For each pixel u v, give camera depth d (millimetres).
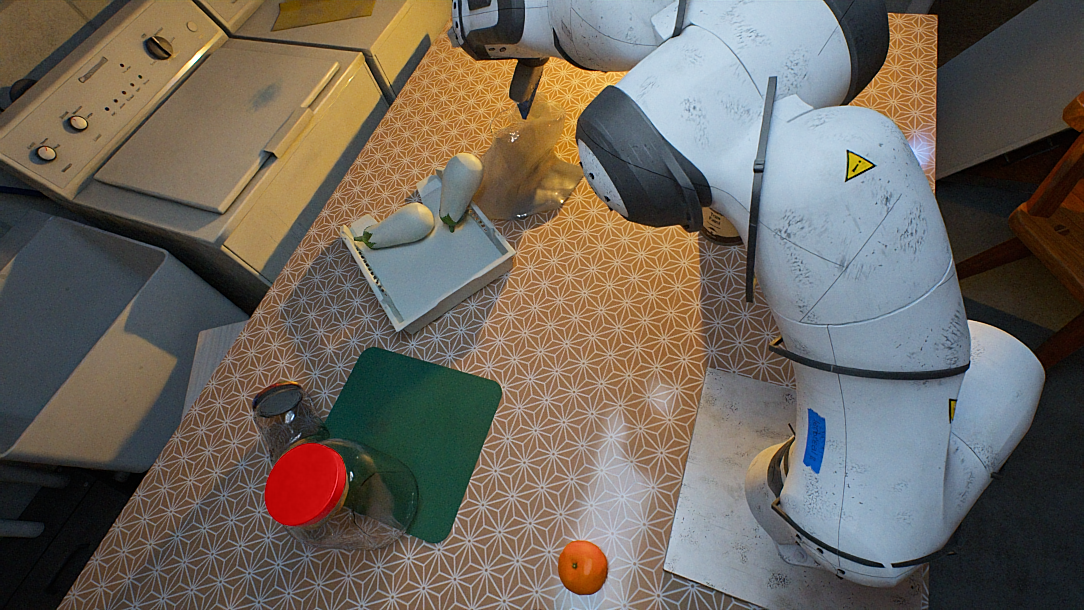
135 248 1300
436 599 726
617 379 841
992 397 372
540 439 813
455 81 1303
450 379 889
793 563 656
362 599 743
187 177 1221
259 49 1494
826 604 637
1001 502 1404
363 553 774
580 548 687
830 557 368
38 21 1324
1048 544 1341
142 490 888
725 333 848
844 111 274
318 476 601
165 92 1429
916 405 318
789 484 401
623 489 756
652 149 307
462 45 627
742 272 898
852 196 258
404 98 1304
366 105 1468
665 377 828
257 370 970
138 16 1370
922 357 301
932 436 325
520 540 745
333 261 1073
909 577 637
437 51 1380
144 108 1393
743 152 301
